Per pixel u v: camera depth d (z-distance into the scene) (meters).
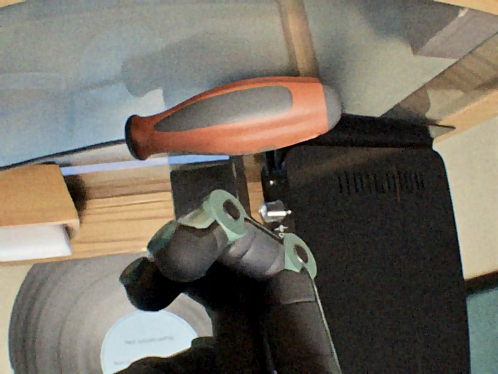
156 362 0.082
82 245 0.304
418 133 0.222
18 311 0.323
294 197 0.175
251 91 0.119
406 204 0.207
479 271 0.528
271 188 0.193
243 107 0.118
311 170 0.182
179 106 0.127
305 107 0.118
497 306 0.463
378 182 0.200
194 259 0.070
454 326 0.209
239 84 0.124
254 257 0.087
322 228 0.179
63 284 0.337
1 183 0.166
